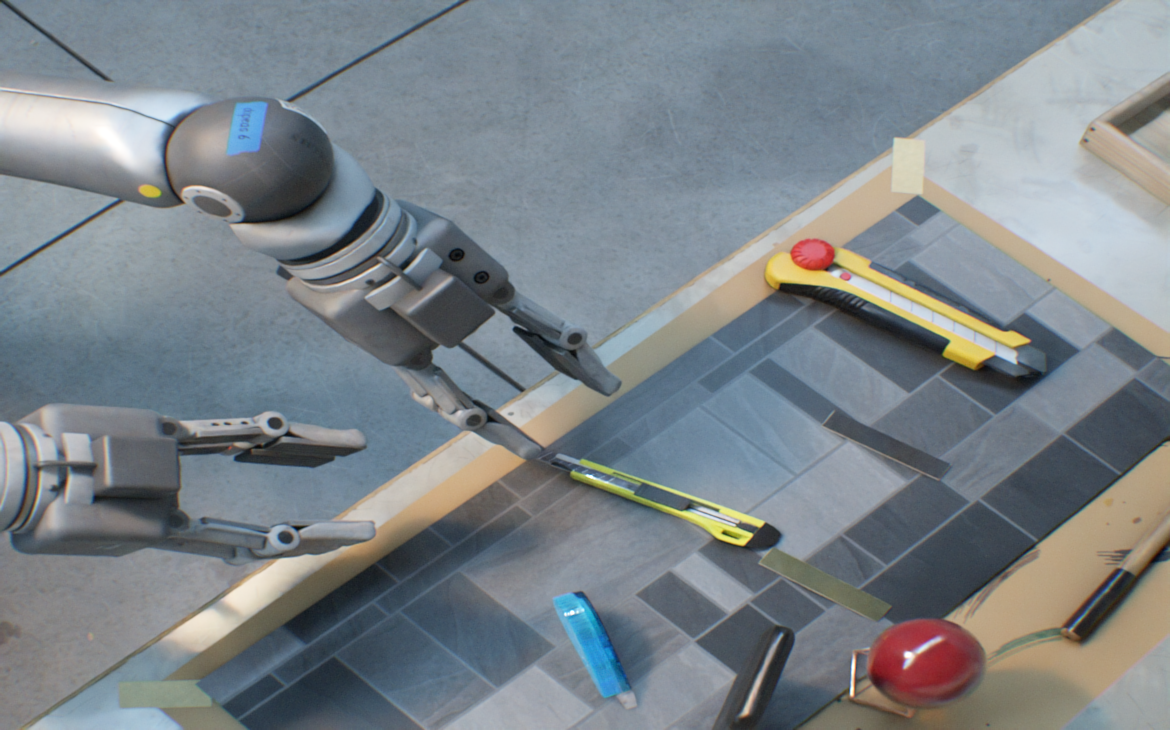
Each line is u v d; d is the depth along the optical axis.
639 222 2.131
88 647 1.882
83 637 1.887
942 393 1.101
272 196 0.829
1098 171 1.182
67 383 2.024
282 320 2.064
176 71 2.223
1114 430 1.092
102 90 0.855
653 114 2.201
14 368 2.031
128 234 2.114
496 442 0.972
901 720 1.010
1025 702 1.015
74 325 2.058
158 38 2.247
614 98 2.211
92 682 1.015
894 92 2.224
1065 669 1.024
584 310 2.076
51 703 1.853
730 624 1.032
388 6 2.273
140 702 1.007
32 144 0.856
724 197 2.149
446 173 2.158
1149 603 1.043
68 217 2.124
